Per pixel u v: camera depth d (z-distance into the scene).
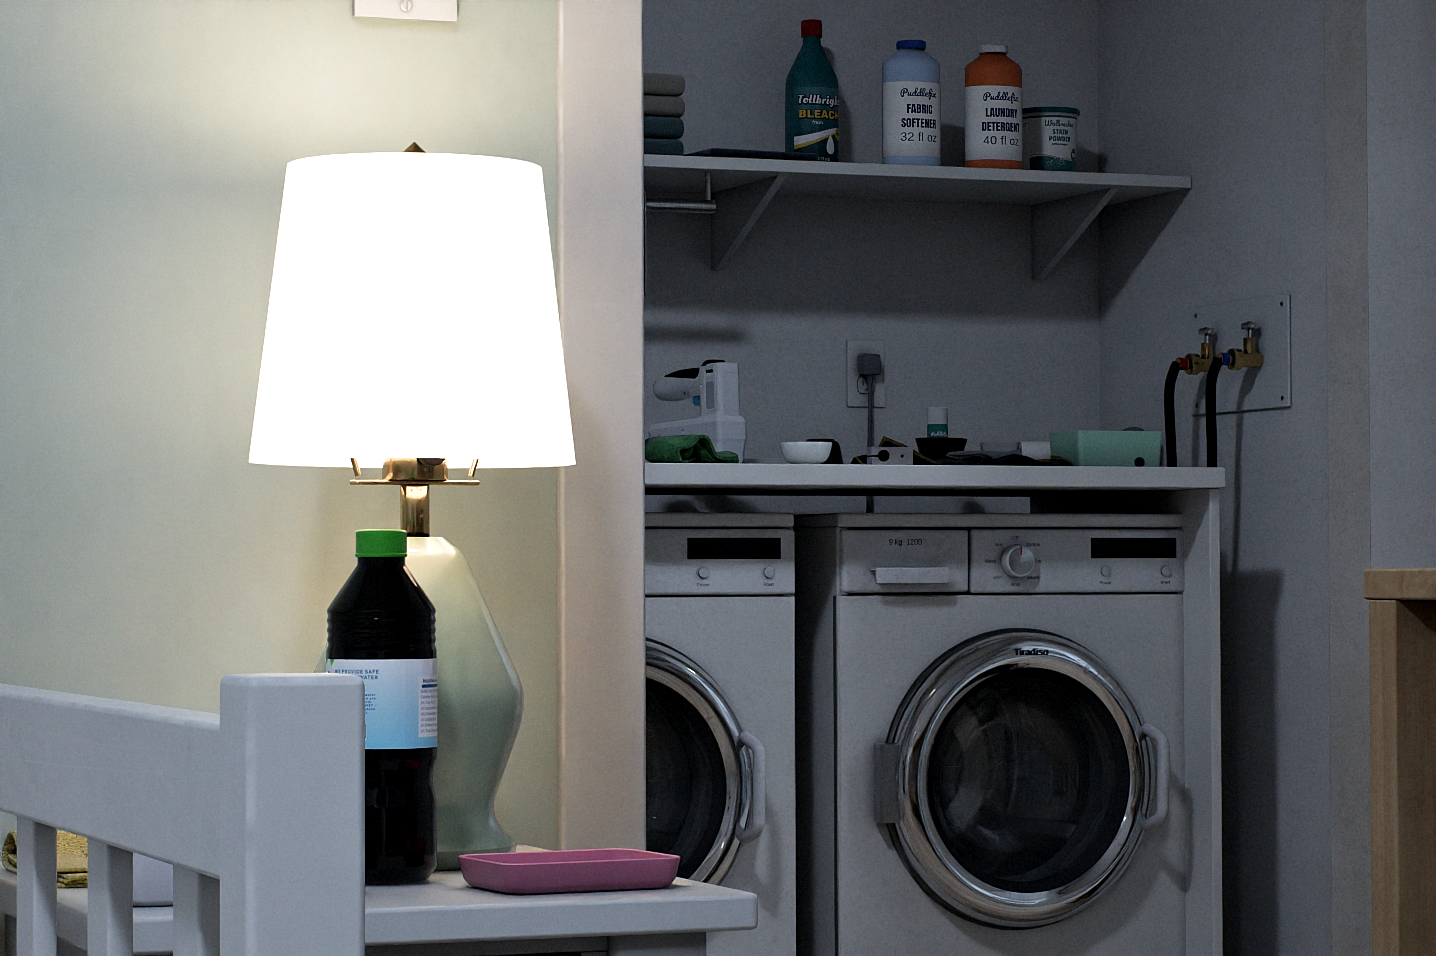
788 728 5.500
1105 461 5.732
